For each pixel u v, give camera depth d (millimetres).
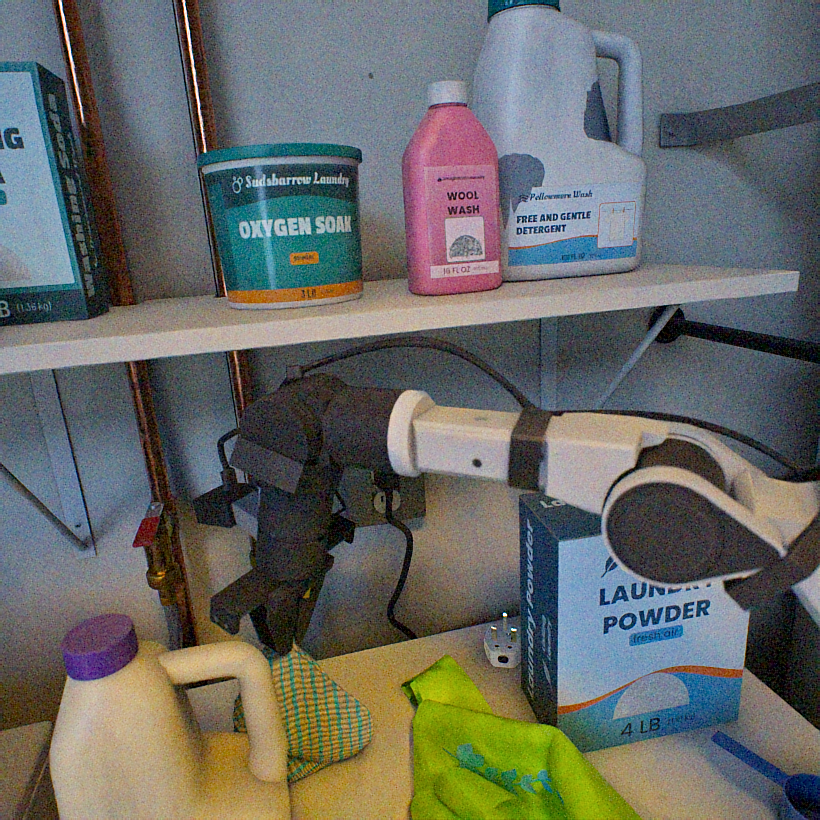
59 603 742
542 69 546
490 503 859
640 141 620
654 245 817
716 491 295
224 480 513
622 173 583
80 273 509
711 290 509
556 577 514
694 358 881
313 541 462
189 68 593
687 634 552
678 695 571
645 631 542
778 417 950
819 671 747
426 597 873
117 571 750
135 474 724
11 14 582
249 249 483
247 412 414
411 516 771
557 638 528
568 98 556
